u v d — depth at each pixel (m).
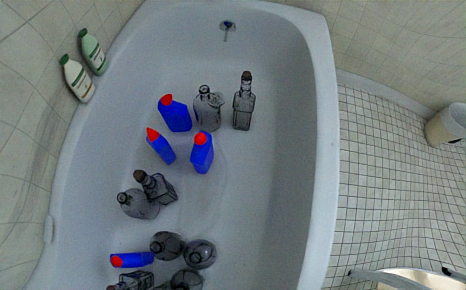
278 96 0.889
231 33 0.859
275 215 0.702
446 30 0.571
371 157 0.946
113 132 0.721
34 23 0.315
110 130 0.704
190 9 0.785
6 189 0.317
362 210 0.852
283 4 0.766
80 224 0.559
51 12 0.342
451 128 0.773
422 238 0.755
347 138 0.983
